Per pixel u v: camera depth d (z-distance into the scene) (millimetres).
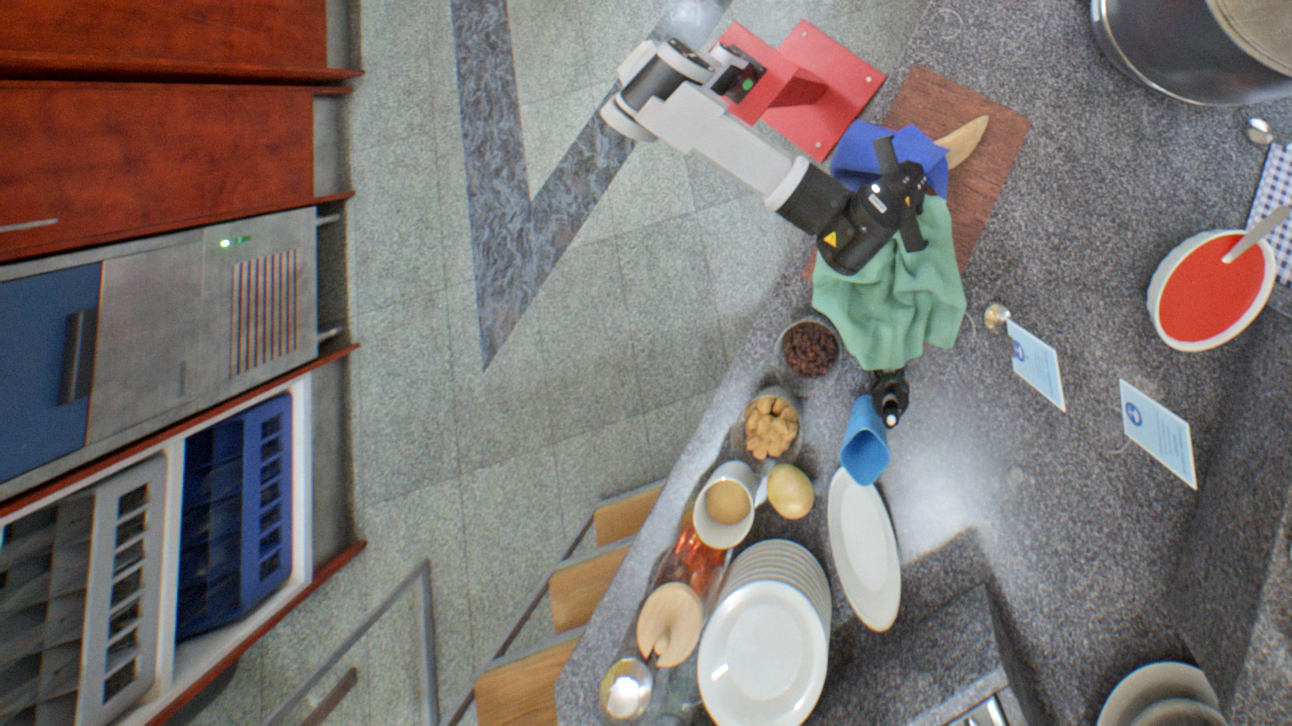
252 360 1291
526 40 1786
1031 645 667
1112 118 861
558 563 1212
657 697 649
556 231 1613
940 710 572
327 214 1620
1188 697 647
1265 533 613
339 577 1366
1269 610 580
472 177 1656
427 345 1521
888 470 719
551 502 1417
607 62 1767
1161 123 859
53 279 1037
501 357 1514
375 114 1709
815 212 414
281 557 1252
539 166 1668
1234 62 577
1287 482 619
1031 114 861
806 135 1692
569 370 1506
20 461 941
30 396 971
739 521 676
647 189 1651
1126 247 804
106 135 1156
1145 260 799
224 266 1295
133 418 1082
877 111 860
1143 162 841
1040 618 675
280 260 1413
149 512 1081
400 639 1332
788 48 1775
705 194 1648
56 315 1028
